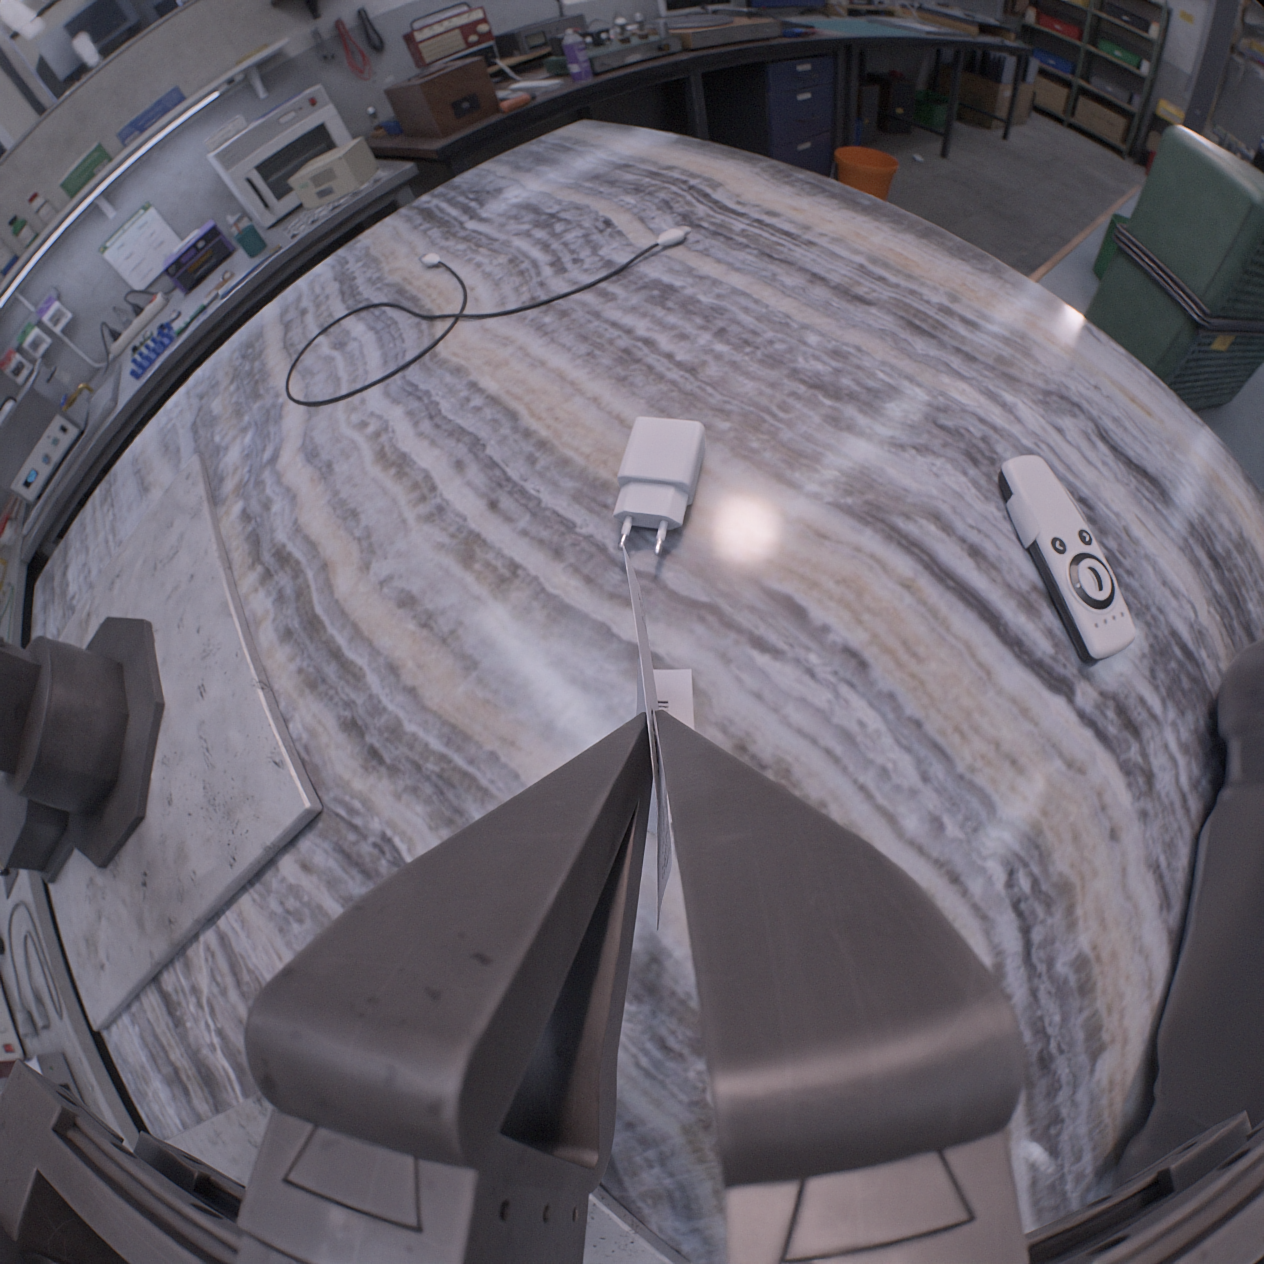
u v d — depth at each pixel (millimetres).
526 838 54
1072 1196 105
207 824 251
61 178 416
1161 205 175
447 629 273
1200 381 282
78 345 849
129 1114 318
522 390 321
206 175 793
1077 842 181
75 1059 312
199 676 286
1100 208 1521
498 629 268
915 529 244
